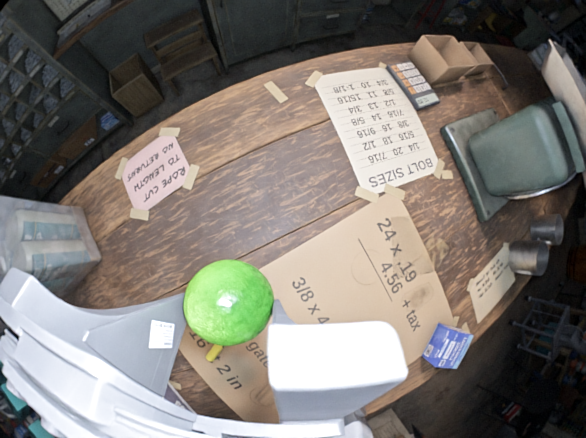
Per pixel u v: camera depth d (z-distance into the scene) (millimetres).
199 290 115
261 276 137
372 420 1315
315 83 418
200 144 396
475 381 1444
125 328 70
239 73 1368
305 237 405
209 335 110
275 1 856
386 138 426
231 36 1014
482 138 346
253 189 401
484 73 479
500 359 1481
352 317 406
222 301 112
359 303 408
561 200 500
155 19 829
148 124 1300
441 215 431
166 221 385
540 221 428
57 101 629
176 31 893
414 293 418
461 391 1426
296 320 397
